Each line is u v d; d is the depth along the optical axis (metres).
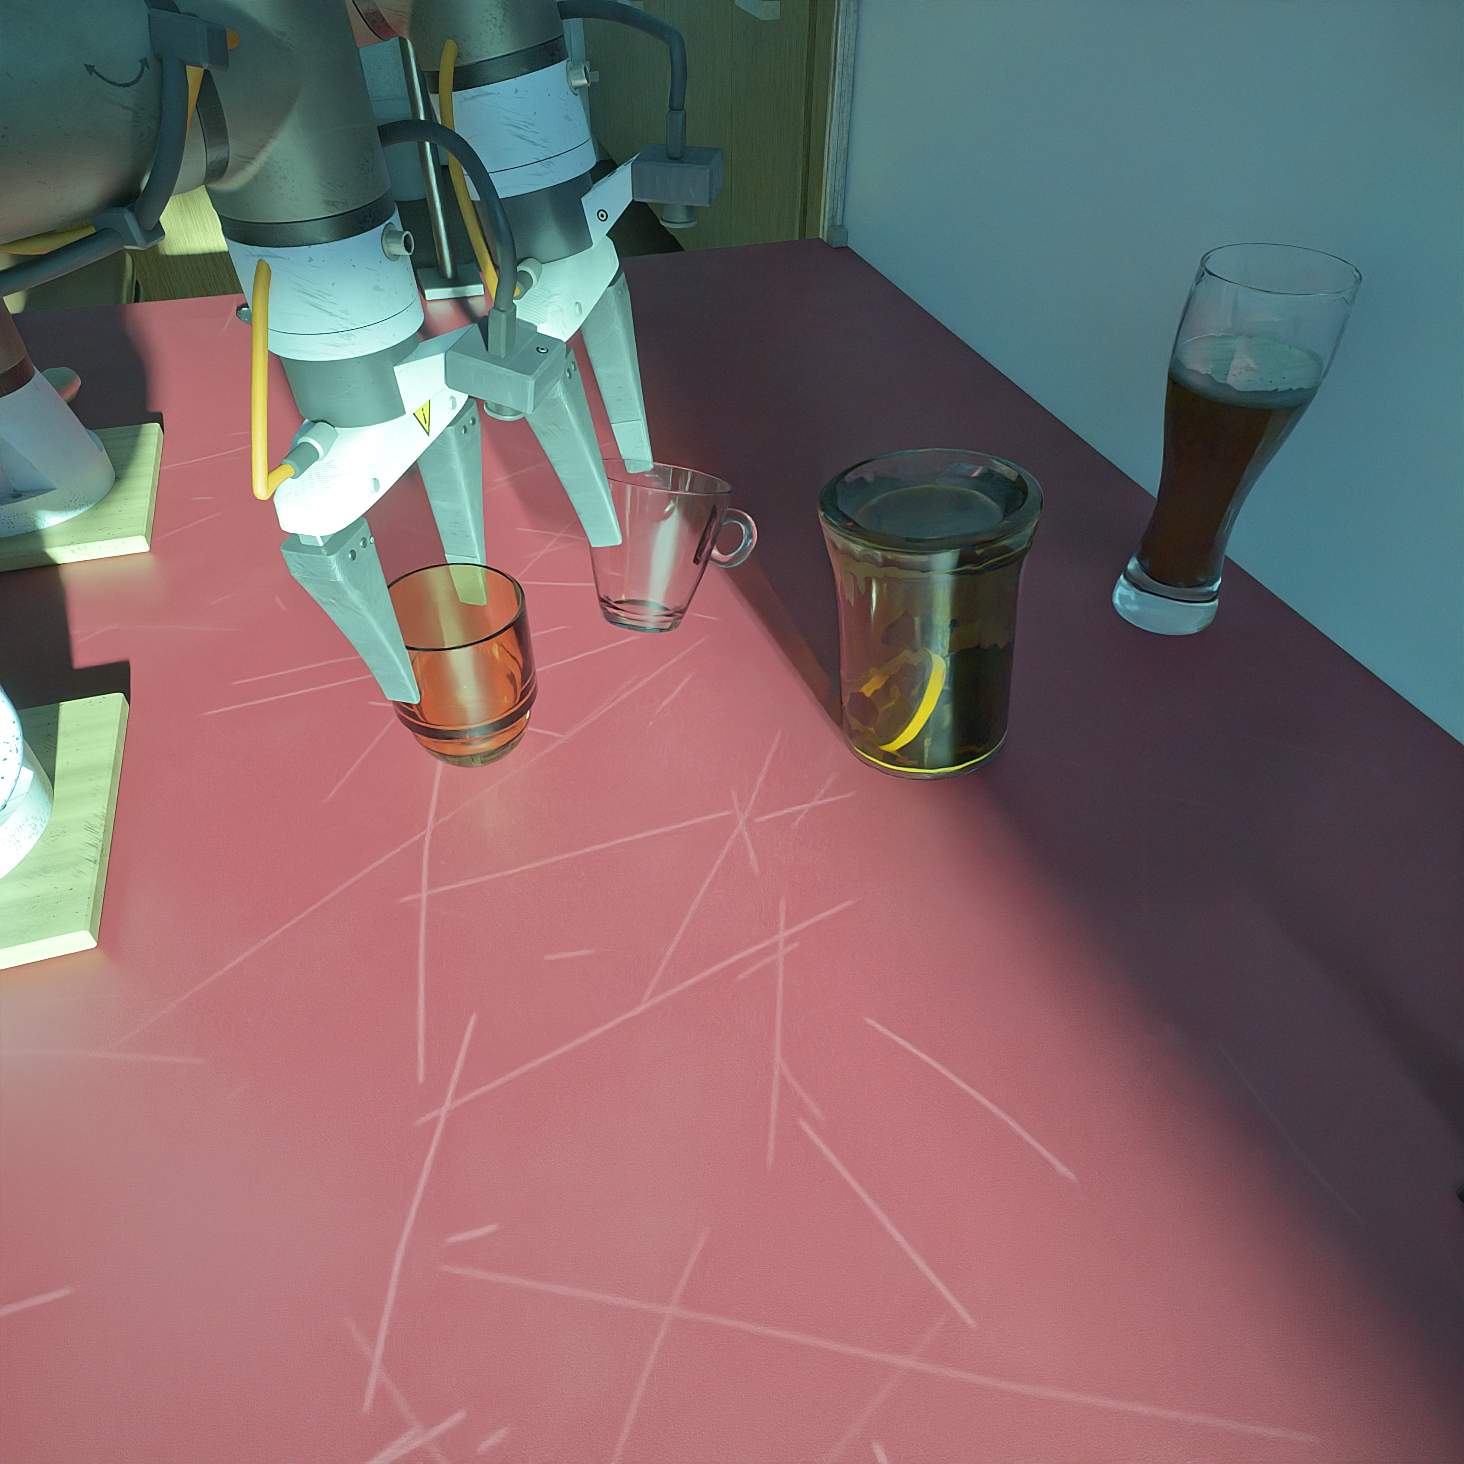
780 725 0.603
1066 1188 0.408
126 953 0.485
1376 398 0.602
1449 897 0.515
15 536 0.719
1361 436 0.616
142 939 0.491
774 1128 0.425
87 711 0.589
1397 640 0.621
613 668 0.641
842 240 1.198
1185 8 0.677
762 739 0.595
